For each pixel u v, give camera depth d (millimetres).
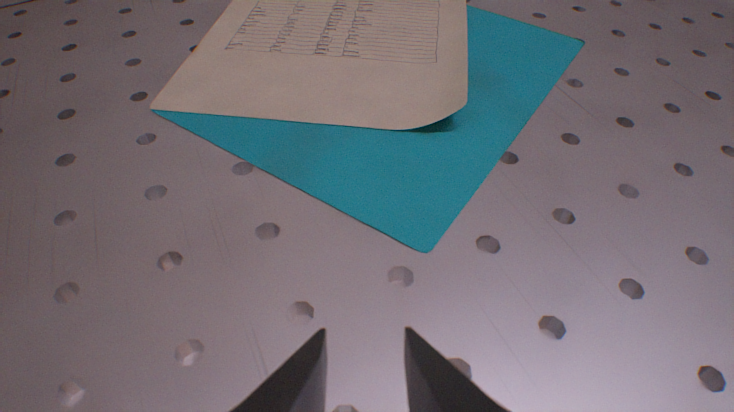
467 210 260
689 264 237
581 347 205
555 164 288
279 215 255
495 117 318
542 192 271
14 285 220
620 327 211
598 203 266
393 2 439
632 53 389
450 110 296
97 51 375
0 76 351
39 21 416
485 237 249
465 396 87
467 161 287
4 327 204
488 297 222
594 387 192
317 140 298
